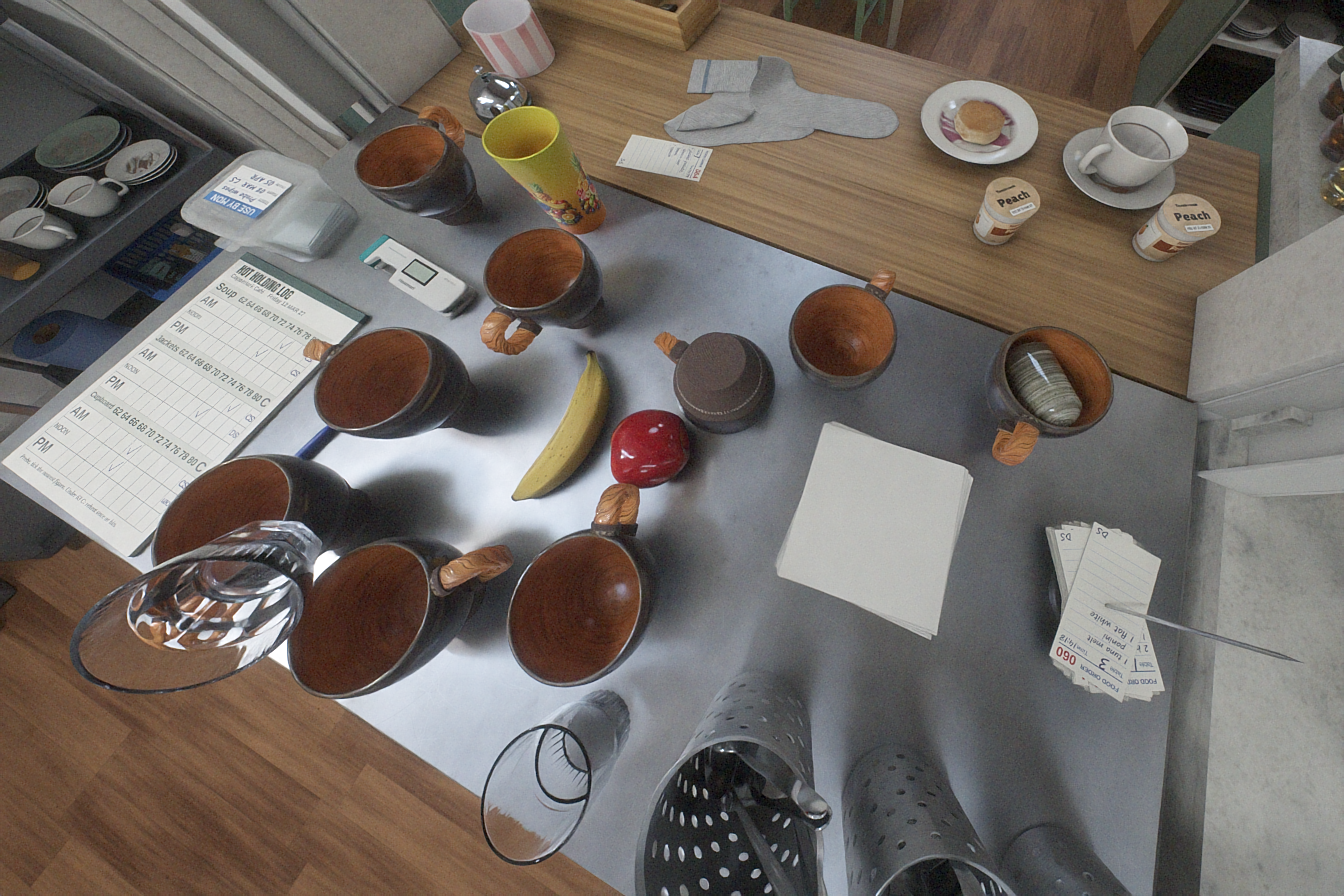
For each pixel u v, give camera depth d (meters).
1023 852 0.308
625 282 0.507
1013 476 0.423
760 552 0.396
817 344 0.454
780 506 0.412
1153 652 0.346
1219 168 0.576
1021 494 0.416
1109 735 0.346
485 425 0.442
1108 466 0.426
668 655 0.366
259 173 0.483
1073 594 0.360
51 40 1.102
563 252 0.466
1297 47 0.677
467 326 0.485
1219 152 0.587
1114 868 0.316
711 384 0.366
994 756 0.340
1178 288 0.505
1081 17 2.144
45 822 0.995
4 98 1.076
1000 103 0.604
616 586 0.374
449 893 0.951
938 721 0.349
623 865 0.316
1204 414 0.466
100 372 0.463
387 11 0.569
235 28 0.500
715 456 0.430
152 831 0.990
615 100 0.625
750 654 0.366
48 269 0.984
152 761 1.038
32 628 1.142
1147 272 0.513
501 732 0.346
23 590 1.176
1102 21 2.132
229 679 1.100
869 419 0.444
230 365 0.461
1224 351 0.428
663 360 0.469
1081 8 2.172
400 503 0.413
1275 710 0.352
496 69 0.637
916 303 0.497
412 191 0.457
